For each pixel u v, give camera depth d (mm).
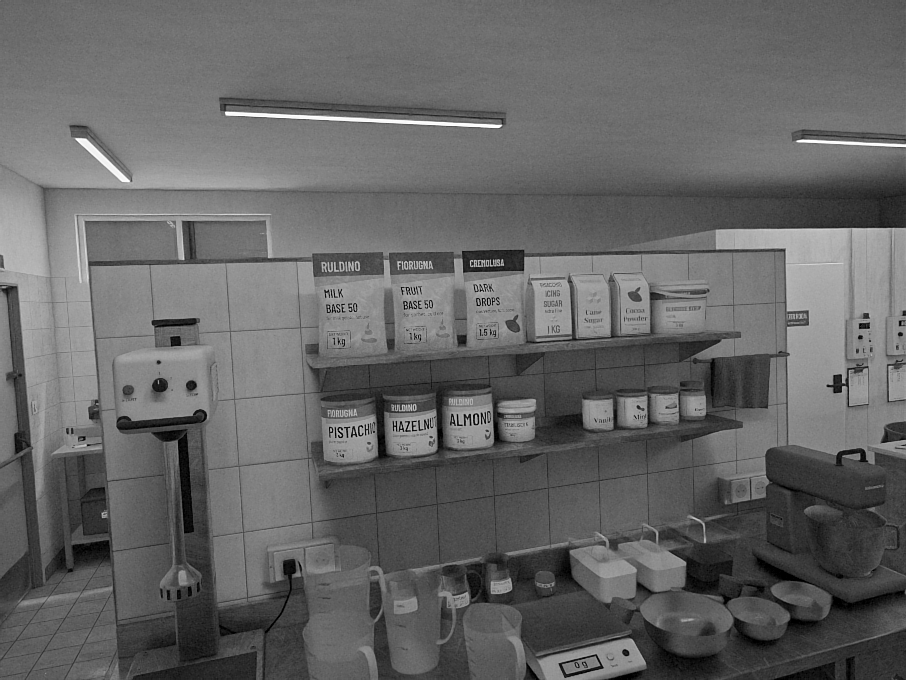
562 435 1945
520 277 1894
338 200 5505
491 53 2589
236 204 5248
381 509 1950
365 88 2937
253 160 4232
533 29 2377
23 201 4392
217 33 2293
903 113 3777
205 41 2355
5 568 3875
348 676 1589
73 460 4954
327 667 1633
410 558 1986
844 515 1950
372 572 1950
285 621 1852
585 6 2208
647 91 3159
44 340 4637
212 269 1771
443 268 1844
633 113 3530
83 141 3389
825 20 2411
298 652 1711
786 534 2100
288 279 1836
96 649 3447
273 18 2195
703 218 6693
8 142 3558
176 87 2817
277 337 1833
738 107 3504
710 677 1519
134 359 1312
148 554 1750
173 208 5101
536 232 6101
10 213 4148
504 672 1577
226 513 1810
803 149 4637
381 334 1755
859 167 5439
